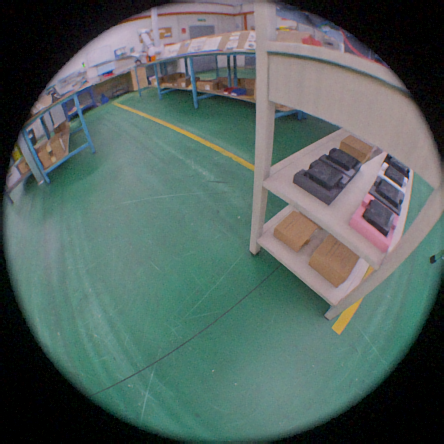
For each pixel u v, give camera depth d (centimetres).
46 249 96.1
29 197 144.5
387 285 71.6
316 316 69.1
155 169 141.8
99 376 51.3
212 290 80.5
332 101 28.7
